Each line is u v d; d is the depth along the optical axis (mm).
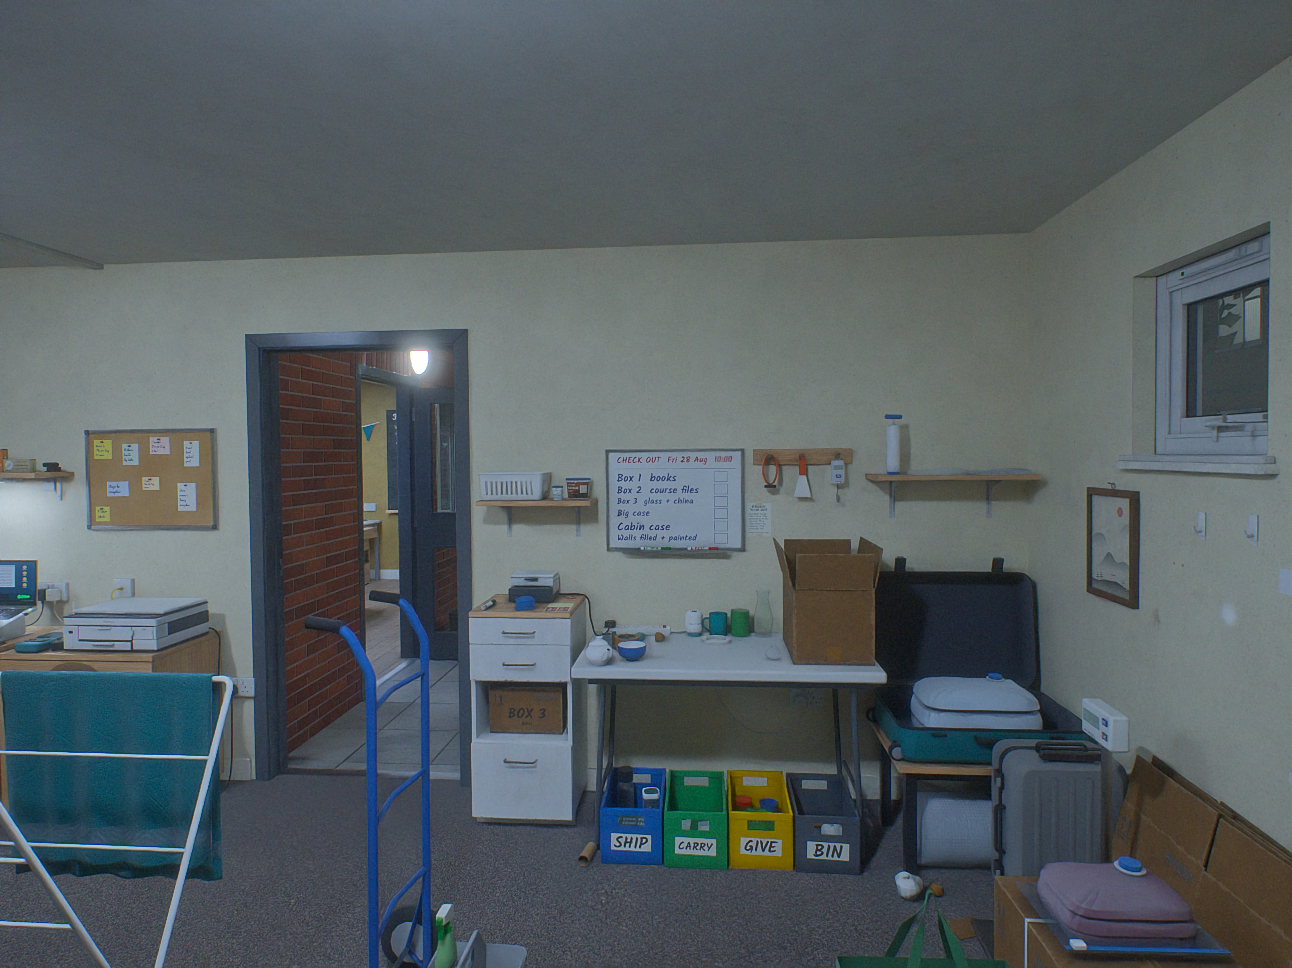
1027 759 2432
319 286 3523
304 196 2693
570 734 3089
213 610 3613
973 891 2642
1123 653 2528
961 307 3273
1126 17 1623
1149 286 2450
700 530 3385
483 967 2161
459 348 3457
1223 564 2035
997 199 2799
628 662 2901
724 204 2826
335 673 4402
